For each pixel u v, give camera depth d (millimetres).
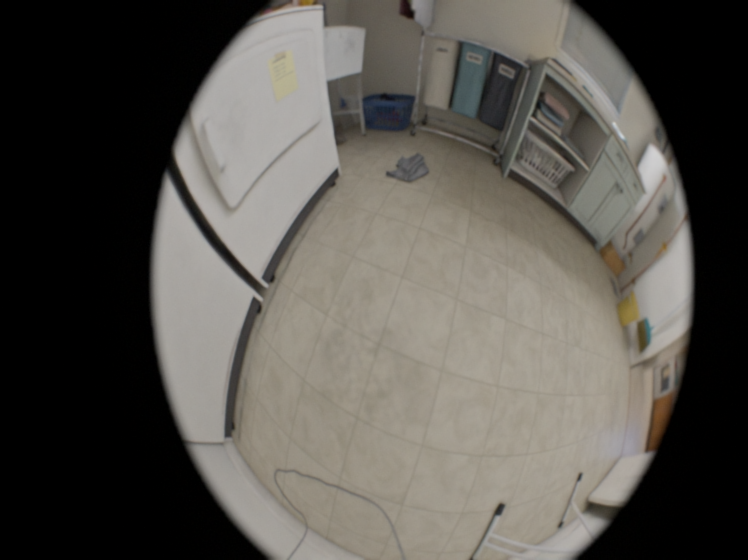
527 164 954
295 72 199
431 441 401
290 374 412
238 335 318
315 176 603
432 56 626
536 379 499
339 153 988
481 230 771
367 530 204
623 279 822
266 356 409
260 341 423
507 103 732
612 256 854
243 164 205
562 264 780
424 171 895
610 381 459
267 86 137
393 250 664
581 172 689
